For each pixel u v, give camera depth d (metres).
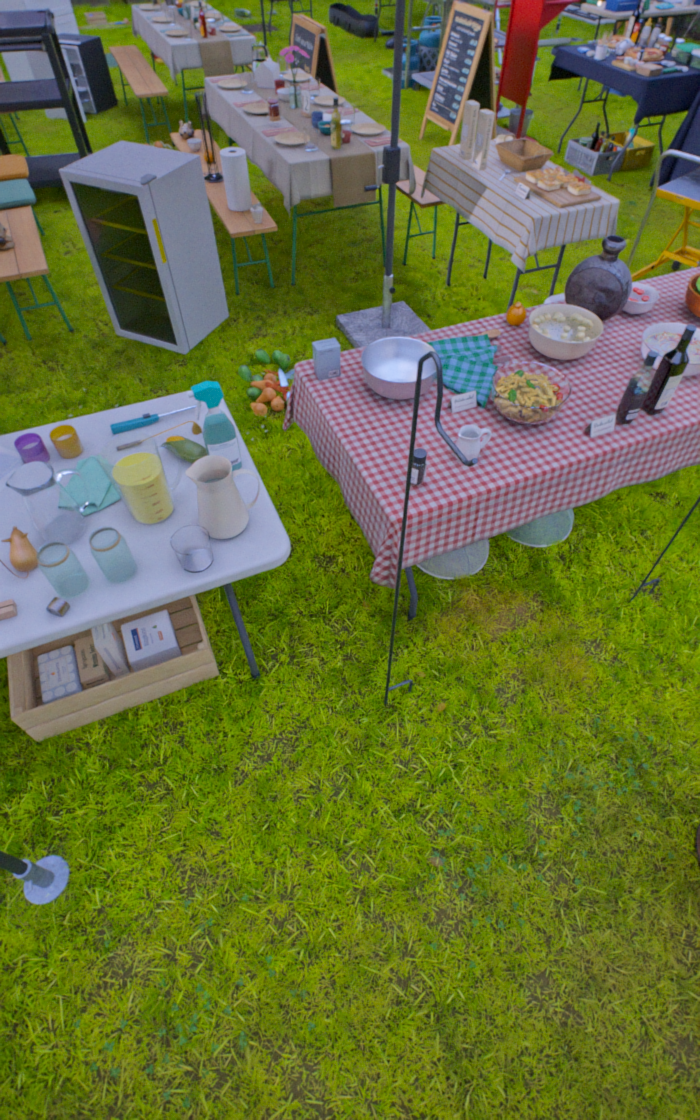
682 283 2.290
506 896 1.595
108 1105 1.336
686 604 2.199
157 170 2.711
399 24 2.325
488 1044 1.413
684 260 3.576
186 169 2.794
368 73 7.046
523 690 1.997
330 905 1.594
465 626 2.152
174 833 1.691
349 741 1.871
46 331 3.408
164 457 1.643
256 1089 1.349
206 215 3.027
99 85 5.864
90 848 1.665
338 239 4.162
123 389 3.042
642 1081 1.372
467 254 4.058
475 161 3.042
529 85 5.102
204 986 1.475
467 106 2.982
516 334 2.051
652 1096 1.352
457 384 1.834
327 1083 1.359
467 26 4.785
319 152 3.144
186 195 2.850
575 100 6.351
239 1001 1.451
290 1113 1.336
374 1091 1.356
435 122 5.257
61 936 1.549
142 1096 1.347
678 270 3.904
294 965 1.509
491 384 1.843
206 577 1.380
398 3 2.278
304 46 4.600
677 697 1.983
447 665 2.033
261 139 3.331
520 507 1.666
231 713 1.918
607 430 1.713
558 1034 1.422
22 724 1.765
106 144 5.417
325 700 1.971
